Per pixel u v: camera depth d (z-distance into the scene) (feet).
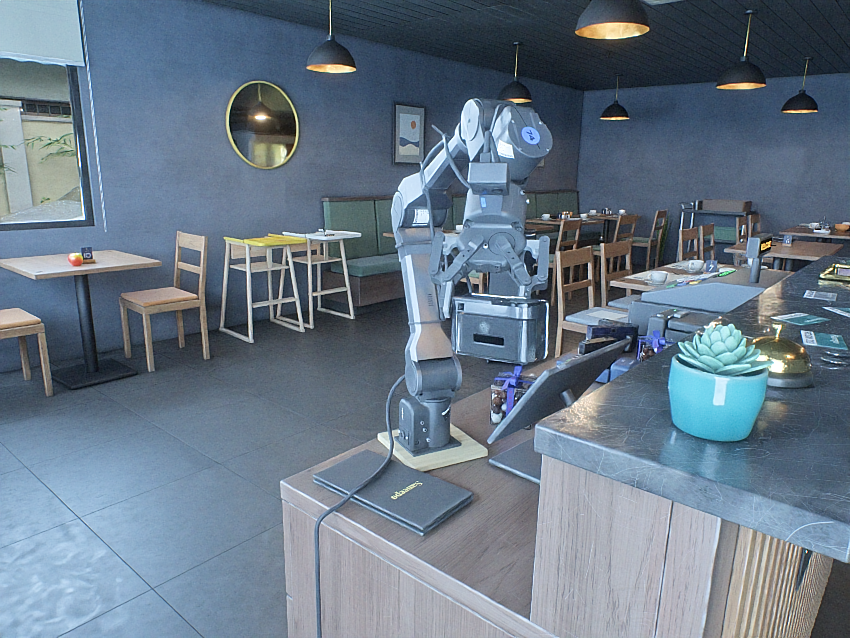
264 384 12.379
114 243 14.020
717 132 26.029
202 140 15.207
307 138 17.625
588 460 1.808
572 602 2.017
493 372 13.394
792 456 1.729
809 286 4.383
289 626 3.294
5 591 6.301
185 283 15.527
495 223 2.349
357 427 10.431
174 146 14.693
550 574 2.056
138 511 7.792
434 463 3.221
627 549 1.848
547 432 1.887
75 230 13.343
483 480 3.128
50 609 6.062
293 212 17.704
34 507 7.834
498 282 13.497
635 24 9.509
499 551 2.549
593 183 30.070
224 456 9.302
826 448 1.784
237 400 11.513
